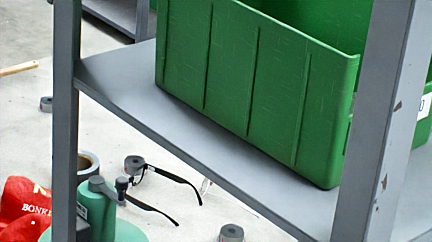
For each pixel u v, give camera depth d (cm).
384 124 63.6
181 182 205.6
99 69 93.8
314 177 78.5
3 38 433.2
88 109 235.4
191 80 87.2
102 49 433.0
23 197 188.9
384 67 62.2
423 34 61.3
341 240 69.7
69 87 92.5
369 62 63.1
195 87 87.1
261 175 79.4
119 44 439.4
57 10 90.4
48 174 208.2
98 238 161.4
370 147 65.1
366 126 64.8
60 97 94.3
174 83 89.3
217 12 81.7
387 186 66.5
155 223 196.1
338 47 92.0
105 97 88.8
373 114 64.0
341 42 91.6
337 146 76.1
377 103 63.5
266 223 199.8
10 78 245.8
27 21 452.1
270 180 78.9
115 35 447.7
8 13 458.1
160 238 191.7
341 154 77.0
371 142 64.9
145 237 170.4
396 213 76.4
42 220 180.1
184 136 83.9
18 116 229.1
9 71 241.7
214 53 83.6
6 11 460.0
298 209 75.5
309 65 75.0
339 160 77.2
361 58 90.2
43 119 229.0
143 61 96.3
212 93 85.4
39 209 189.8
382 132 63.9
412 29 60.1
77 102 97.8
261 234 196.2
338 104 74.1
